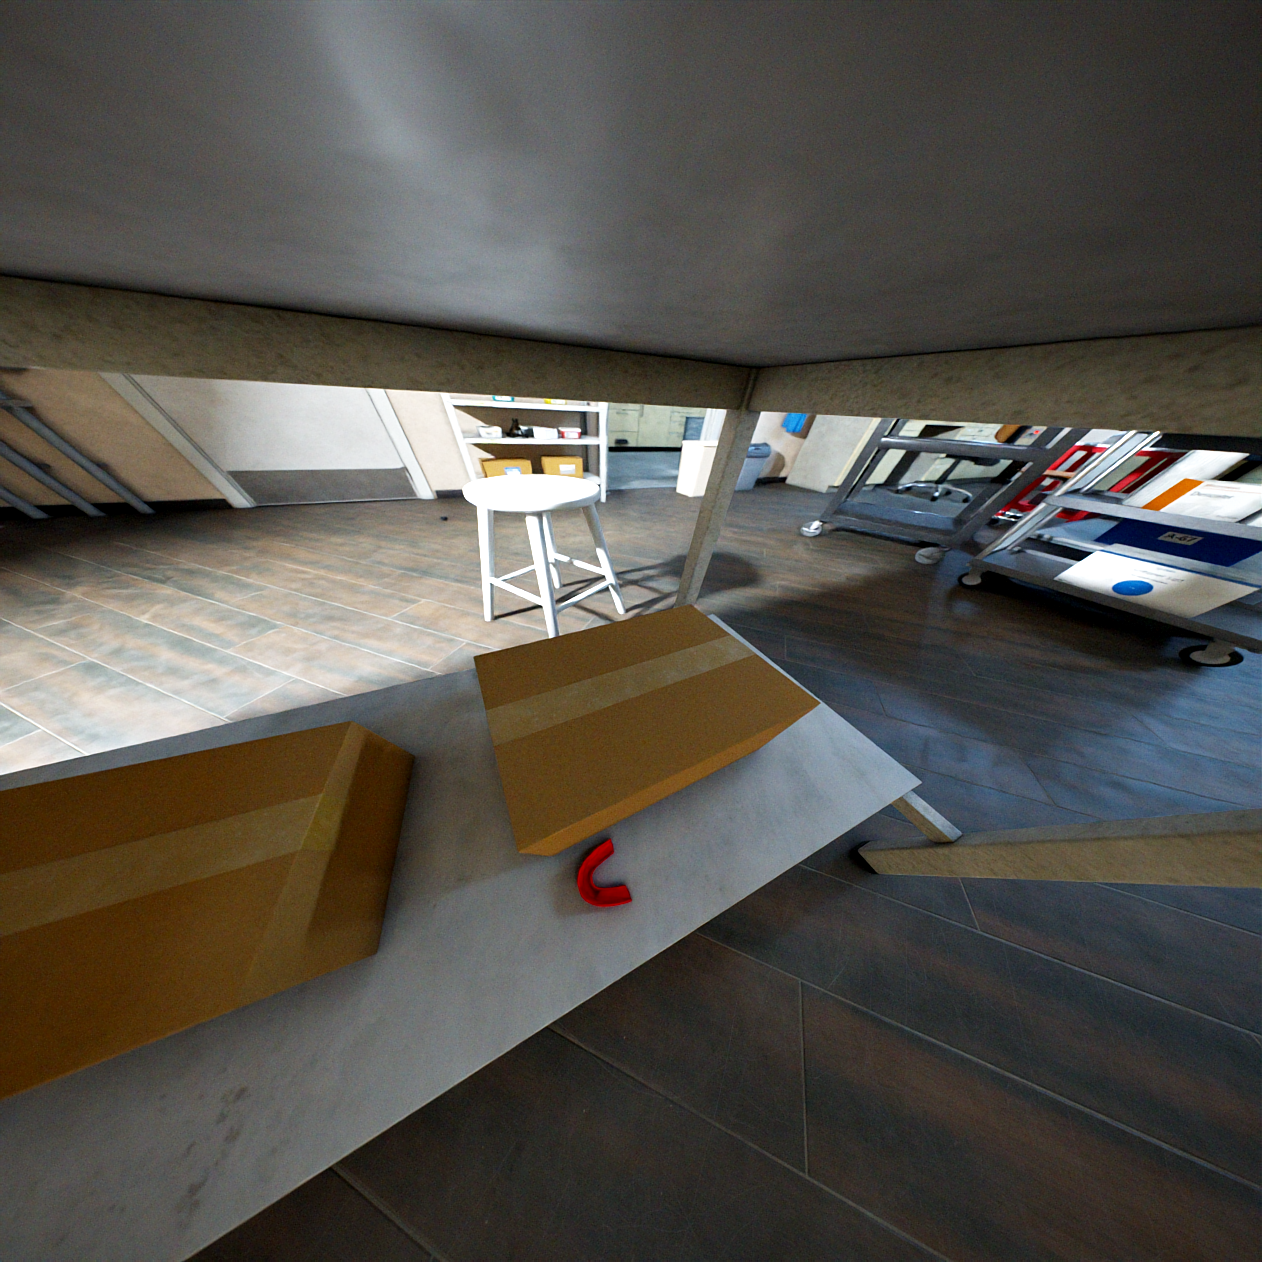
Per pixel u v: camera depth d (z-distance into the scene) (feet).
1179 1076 1.192
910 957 1.423
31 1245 0.581
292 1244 0.888
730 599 4.054
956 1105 1.119
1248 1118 1.125
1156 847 0.790
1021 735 2.480
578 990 0.865
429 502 7.039
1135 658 3.406
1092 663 3.296
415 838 1.142
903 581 4.761
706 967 1.367
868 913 1.543
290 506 6.338
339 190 0.316
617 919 0.988
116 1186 0.627
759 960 1.392
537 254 0.429
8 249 0.520
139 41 0.186
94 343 0.752
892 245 0.357
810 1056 1.190
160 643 2.879
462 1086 1.104
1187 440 3.801
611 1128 1.053
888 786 1.389
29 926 0.626
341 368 0.930
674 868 1.104
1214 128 0.202
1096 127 0.205
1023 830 1.100
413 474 6.777
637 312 0.669
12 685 2.418
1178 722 2.671
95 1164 0.644
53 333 0.724
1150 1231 0.958
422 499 7.212
